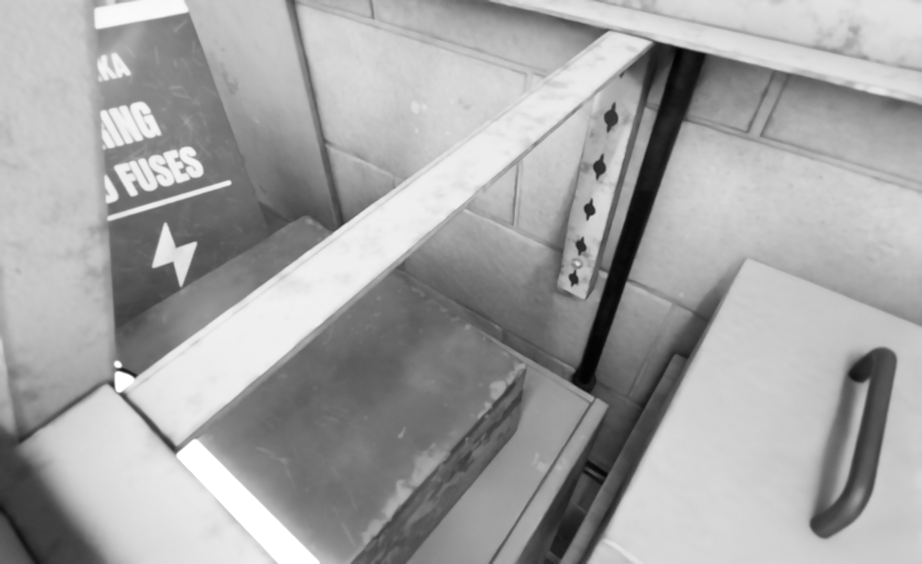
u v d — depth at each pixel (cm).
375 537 24.1
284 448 27.0
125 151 34.2
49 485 13.5
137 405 15.6
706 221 46.3
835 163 37.5
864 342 33.0
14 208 11.8
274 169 90.6
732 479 27.0
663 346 59.0
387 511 24.7
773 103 37.7
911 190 35.5
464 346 31.5
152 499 13.2
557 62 46.2
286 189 92.3
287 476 26.0
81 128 12.2
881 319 34.3
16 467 13.9
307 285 19.0
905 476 27.0
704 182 44.3
